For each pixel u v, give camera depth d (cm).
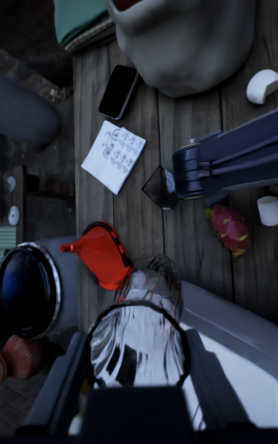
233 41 45.2
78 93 82.9
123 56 72.8
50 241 111.9
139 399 6.6
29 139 226.6
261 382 29.7
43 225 246.0
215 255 55.3
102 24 69.3
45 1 152.1
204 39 42.3
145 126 67.3
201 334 34.1
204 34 41.4
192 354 13.4
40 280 97.3
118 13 39.6
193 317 38.3
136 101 69.4
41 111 215.3
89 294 75.9
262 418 29.5
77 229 80.2
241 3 40.9
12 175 151.0
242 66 53.9
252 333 39.0
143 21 38.6
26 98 202.1
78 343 14.5
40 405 10.2
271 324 46.4
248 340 36.2
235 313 45.6
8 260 110.8
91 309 75.2
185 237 59.4
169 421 5.9
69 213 225.5
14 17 162.5
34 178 159.7
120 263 67.8
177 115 62.1
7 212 152.7
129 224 68.8
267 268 49.5
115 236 69.4
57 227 233.9
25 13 159.6
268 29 51.4
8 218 150.1
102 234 70.0
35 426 8.9
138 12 37.1
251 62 52.9
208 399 10.5
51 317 94.9
